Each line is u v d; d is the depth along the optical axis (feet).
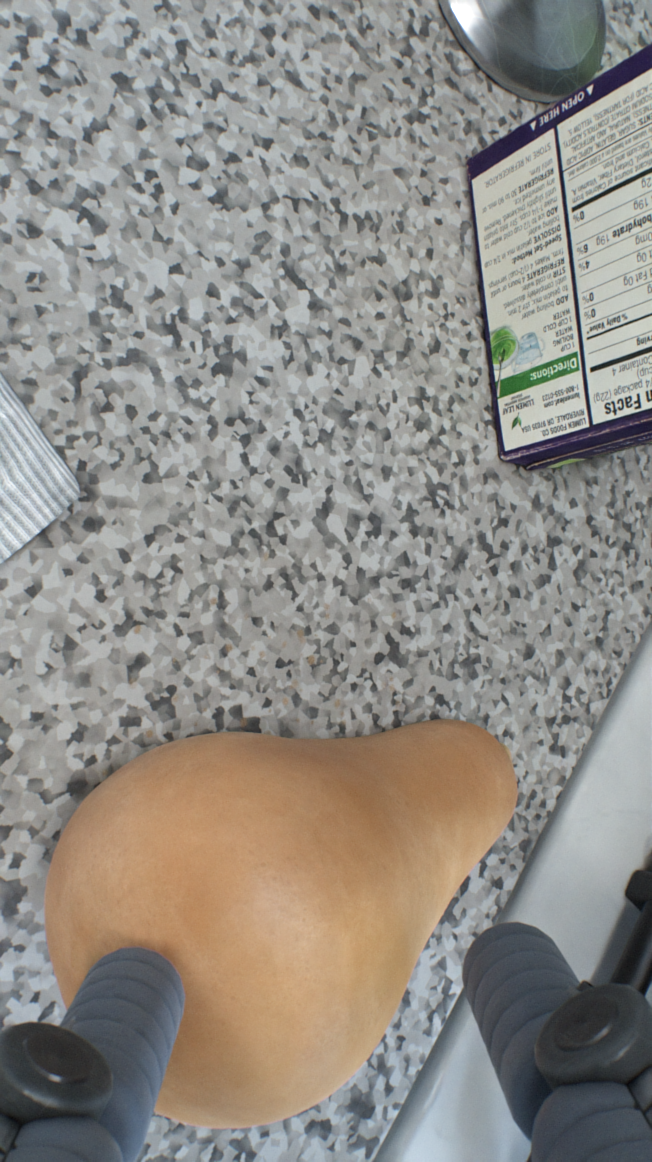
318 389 0.836
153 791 0.573
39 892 0.678
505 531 0.933
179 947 0.532
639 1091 0.363
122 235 0.755
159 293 0.767
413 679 0.861
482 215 0.927
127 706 0.722
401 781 0.673
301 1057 0.540
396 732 0.761
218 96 0.811
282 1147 0.755
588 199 0.826
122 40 0.770
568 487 0.982
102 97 0.757
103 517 0.726
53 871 0.597
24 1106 0.368
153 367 0.758
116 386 0.741
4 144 0.714
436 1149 0.875
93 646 0.713
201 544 0.765
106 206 0.751
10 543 0.669
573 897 0.987
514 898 0.964
